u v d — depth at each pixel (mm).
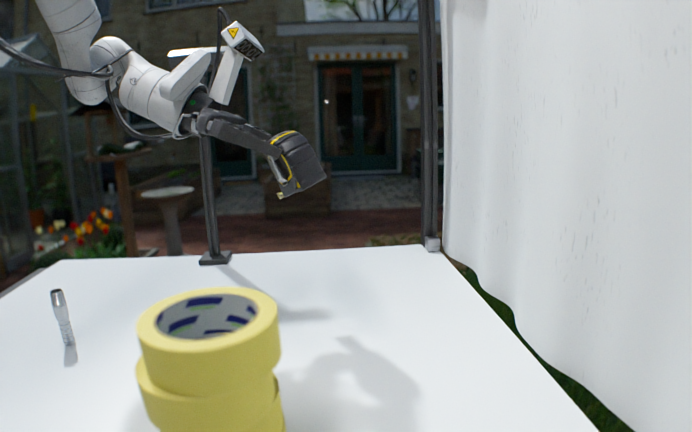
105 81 490
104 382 418
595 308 379
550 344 445
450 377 440
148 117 511
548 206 451
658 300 296
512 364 455
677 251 274
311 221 4864
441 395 410
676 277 276
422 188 892
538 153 475
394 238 3872
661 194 286
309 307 631
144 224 4945
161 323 292
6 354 446
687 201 261
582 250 391
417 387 426
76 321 562
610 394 353
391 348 508
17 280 2985
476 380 431
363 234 4267
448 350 497
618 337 344
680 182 266
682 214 267
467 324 559
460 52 710
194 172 6718
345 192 6684
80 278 742
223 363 249
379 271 775
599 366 373
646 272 308
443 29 816
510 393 402
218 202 6213
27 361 438
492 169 613
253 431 279
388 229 4428
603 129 348
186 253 3763
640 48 284
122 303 636
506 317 2276
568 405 370
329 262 831
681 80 250
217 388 250
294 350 508
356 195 6405
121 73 524
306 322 583
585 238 386
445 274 747
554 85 422
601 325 370
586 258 387
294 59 7760
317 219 4955
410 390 422
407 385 431
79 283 716
